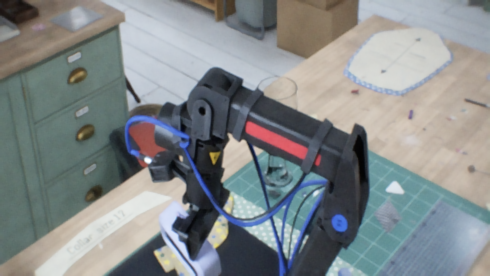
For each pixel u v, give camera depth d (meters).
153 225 1.523
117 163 2.850
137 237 1.492
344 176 0.881
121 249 1.462
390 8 4.969
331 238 0.954
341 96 1.964
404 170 1.654
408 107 1.901
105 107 2.797
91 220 1.545
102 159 2.867
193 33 4.730
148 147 2.601
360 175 0.954
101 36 2.675
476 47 4.404
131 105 3.946
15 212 2.592
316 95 1.974
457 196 1.565
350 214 0.902
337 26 4.169
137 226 1.522
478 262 1.392
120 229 1.516
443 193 1.576
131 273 1.392
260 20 4.623
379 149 1.737
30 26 2.612
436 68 2.069
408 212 1.524
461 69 2.073
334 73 2.080
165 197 1.602
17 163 2.535
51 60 2.519
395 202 1.555
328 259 0.972
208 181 1.014
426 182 1.612
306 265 0.995
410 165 1.676
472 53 2.157
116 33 2.732
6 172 2.508
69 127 2.676
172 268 1.393
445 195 1.569
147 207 1.574
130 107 3.928
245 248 1.441
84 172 2.805
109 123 2.840
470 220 1.490
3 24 2.588
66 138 2.680
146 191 1.624
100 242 1.483
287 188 1.611
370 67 2.095
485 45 4.423
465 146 1.735
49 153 2.634
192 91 0.946
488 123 1.820
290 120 0.920
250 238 1.467
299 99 1.958
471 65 2.092
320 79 2.052
